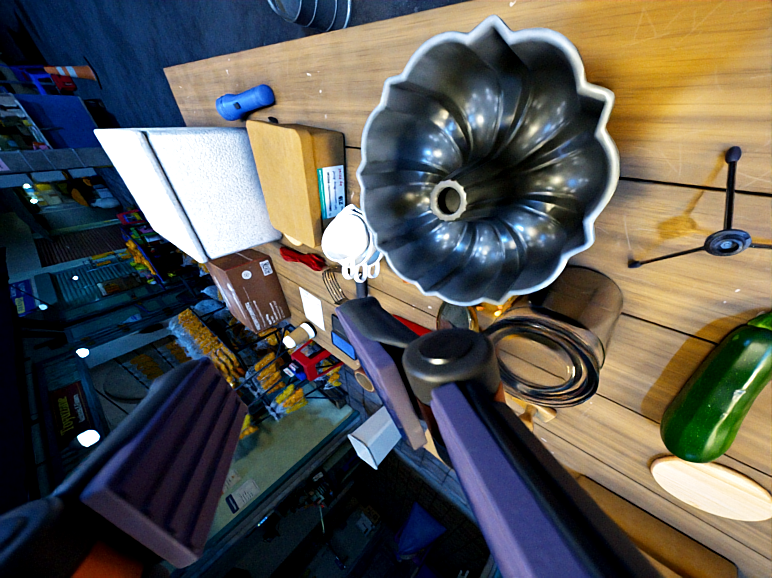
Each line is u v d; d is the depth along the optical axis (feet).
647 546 1.255
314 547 20.666
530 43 0.583
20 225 30.315
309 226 1.541
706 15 0.588
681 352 0.931
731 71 0.602
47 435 10.776
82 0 8.572
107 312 16.745
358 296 1.971
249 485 9.594
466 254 1.243
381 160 1.054
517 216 1.018
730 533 1.146
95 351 15.136
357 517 22.227
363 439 8.208
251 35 4.715
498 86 0.837
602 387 1.186
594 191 0.787
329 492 13.759
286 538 19.122
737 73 0.599
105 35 8.799
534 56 0.642
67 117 12.579
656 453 1.179
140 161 1.647
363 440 8.172
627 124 0.743
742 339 0.750
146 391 20.513
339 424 11.513
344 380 10.904
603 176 0.754
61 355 14.258
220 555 8.429
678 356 0.943
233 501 9.196
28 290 19.520
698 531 1.239
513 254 1.102
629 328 0.998
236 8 4.624
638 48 0.667
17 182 11.131
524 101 0.837
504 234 1.094
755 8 0.549
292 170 1.374
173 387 0.202
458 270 1.218
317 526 20.162
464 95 0.911
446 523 11.742
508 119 0.901
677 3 0.603
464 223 1.165
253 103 1.617
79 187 30.677
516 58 0.739
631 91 0.709
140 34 7.258
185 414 0.188
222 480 0.193
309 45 1.265
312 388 12.990
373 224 1.183
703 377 0.836
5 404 7.179
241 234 2.161
